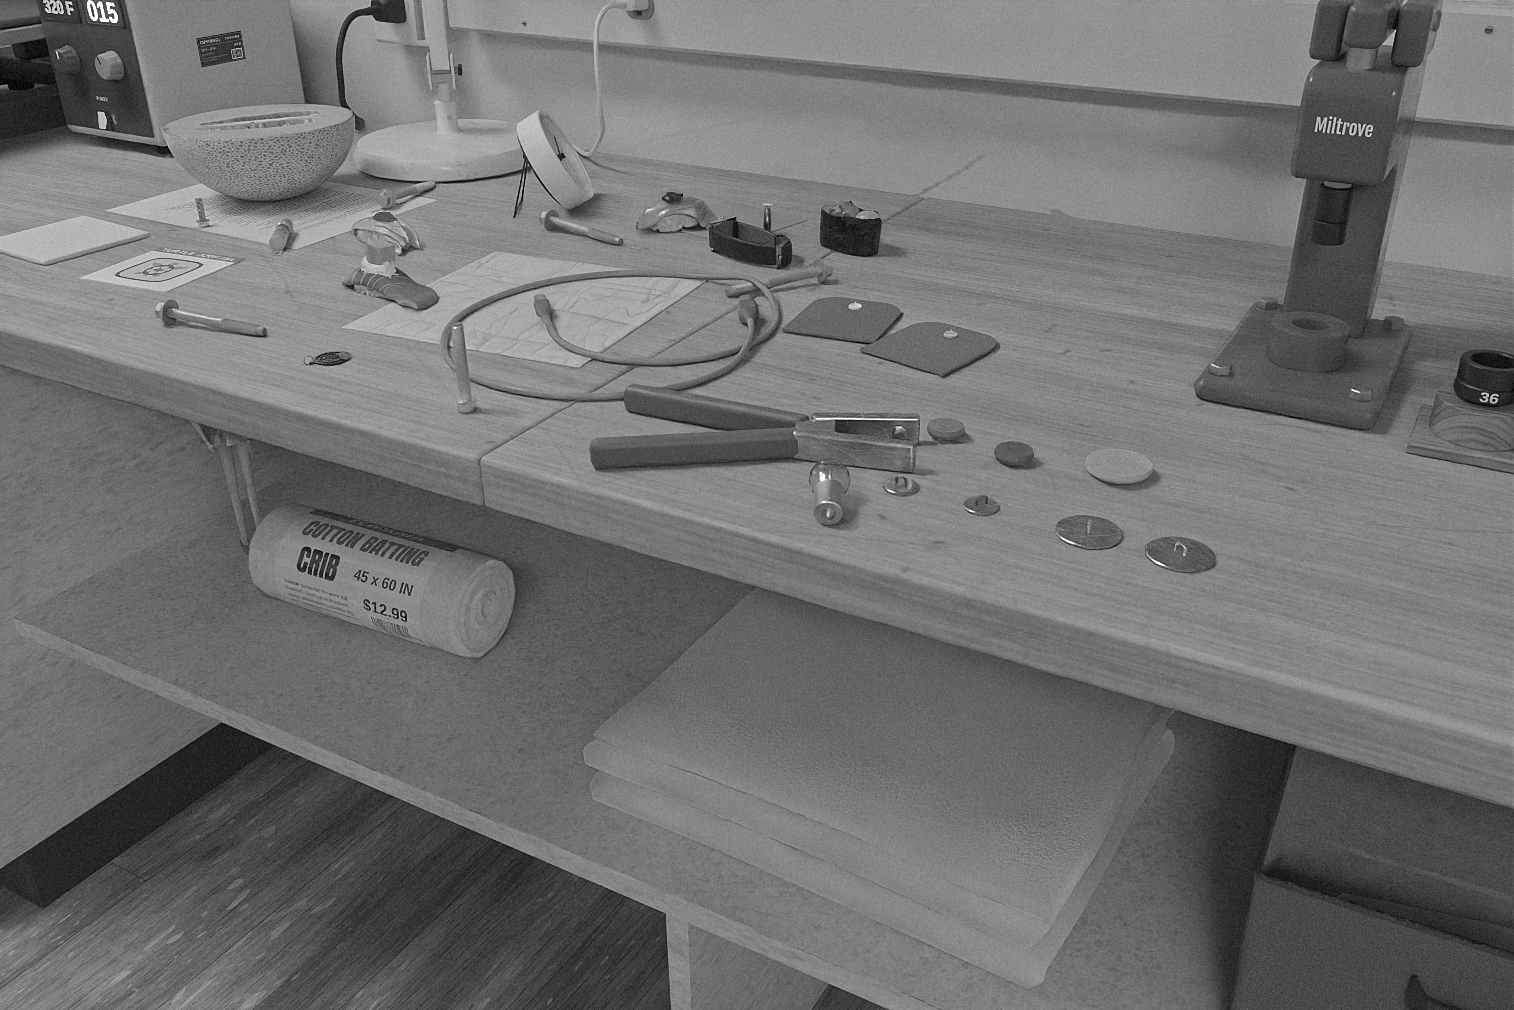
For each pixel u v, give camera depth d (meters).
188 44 1.437
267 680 1.418
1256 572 0.676
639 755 1.197
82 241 1.169
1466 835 1.119
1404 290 1.049
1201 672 0.616
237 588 1.582
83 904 1.665
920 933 1.073
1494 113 1.008
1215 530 0.714
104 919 1.643
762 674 1.270
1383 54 0.832
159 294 1.060
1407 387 0.881
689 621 1.513
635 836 1.204
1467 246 1.088
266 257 1.142
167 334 0.982
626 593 1.567
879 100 1.288
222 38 1.471
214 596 1.567
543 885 1.689
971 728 1.190
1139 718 1.210
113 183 1.361
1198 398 0.868
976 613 0.665
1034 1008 1.032
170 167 1.418
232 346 0.960
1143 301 1.031
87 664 1.489
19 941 1.612
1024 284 1.068
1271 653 0.613
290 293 1.060
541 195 1.311
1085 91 1.188
